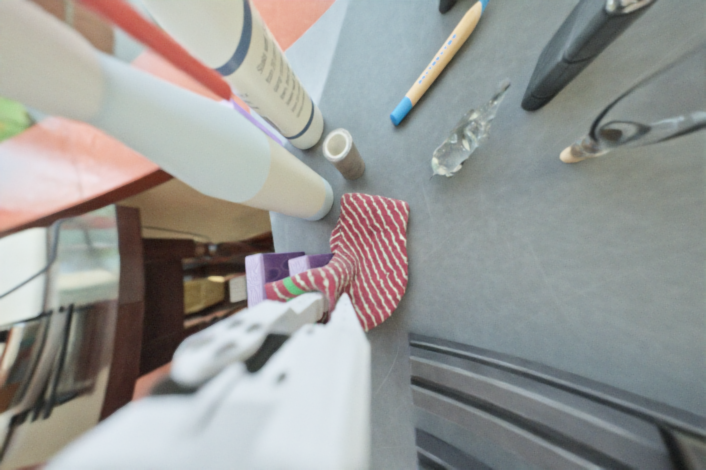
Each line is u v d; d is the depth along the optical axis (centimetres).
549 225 14.5
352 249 18.1
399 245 16.8
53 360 44.2
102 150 51.4
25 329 42.7
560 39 13.5
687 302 12.7
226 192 11.1
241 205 74.3
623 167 13.6
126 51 194.9
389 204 16.9
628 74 14.0
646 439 10.5
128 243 47.4
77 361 46.1
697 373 12.6
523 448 11.6
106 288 46.1
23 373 42.7
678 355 12.8
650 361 13.0
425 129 18.3
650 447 10.3
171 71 42.6
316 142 23.4
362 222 18.2
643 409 12.1
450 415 12.9
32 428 47.3
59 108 7.4
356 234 18.7
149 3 12.2
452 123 17.4
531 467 14.6
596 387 12.9
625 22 11.0
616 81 14.1
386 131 19.8
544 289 14.4
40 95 7.1
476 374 12.5
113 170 49.8
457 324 16.3
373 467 18.6
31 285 52.5
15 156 63.5
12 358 42.0
